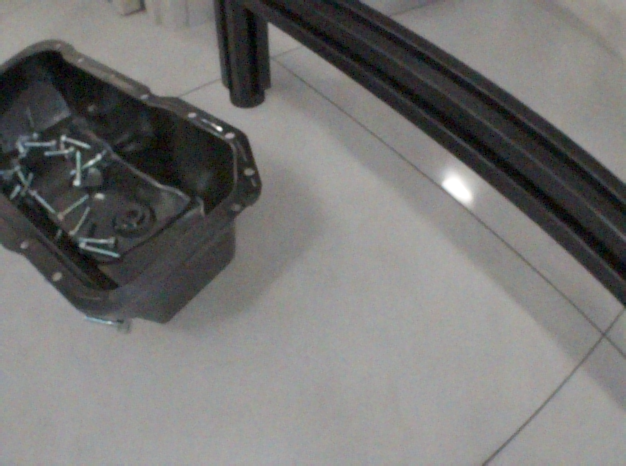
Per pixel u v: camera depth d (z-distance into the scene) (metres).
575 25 0.935
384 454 0.436
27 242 0.444
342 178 0.640
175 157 0.586
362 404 0.466
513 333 0.507
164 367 0.488
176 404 0.465
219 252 0.511
